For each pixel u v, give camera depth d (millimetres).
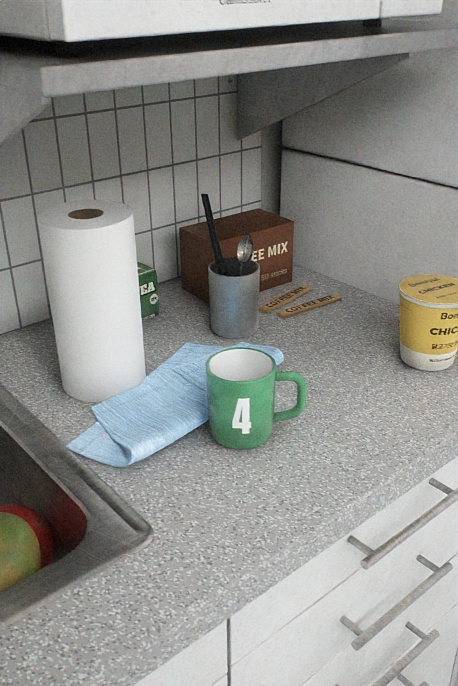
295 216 1272
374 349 992
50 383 919
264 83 1110
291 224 1157
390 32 755
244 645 746
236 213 1265
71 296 810
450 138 981
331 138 1148
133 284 840
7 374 940
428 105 991
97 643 563
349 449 786
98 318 823
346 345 1003
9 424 832
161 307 1123
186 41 683
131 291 838
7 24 593
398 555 927
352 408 860
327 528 690
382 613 963
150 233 1154
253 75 1123
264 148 1262
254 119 1153
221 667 732
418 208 1060
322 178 1192
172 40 695
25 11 561
